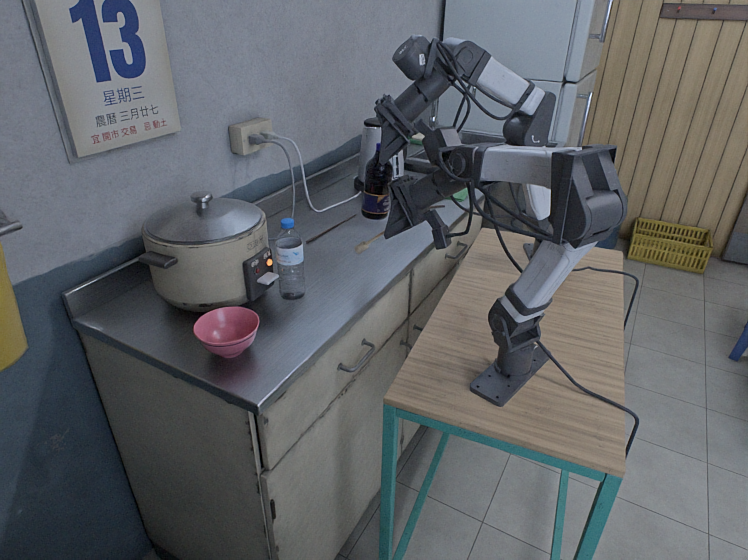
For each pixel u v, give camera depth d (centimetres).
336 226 142.0
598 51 231.8
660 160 301.0
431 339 105.5
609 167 72.1
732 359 222.4
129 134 103.7
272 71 138.7
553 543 133.8
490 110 225.7
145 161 110.9
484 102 225.5
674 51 275.4
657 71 283.0
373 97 189.8
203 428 95.3
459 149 88.9
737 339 235.5
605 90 299.5
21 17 83.5
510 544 147.1
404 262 124.2
